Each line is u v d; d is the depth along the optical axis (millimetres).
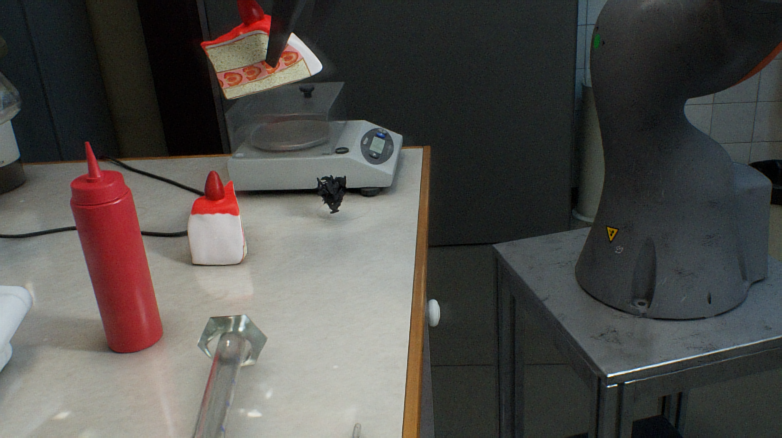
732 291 1037
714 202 997
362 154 1053
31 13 2375
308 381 676
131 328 727
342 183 965
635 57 926
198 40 2406
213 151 2563
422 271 842
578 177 2770
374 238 926
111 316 720
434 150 2510
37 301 845
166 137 2537
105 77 2851
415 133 2487
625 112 965
